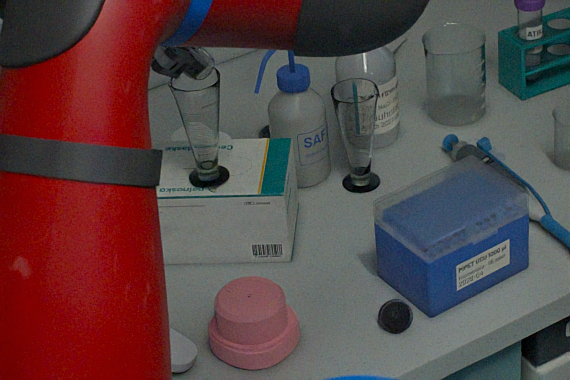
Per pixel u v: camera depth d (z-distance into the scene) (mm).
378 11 805
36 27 729
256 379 1364
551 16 1729
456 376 1426
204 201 1469
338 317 1426
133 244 738
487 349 1399
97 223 726
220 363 1386
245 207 1469
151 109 1771
